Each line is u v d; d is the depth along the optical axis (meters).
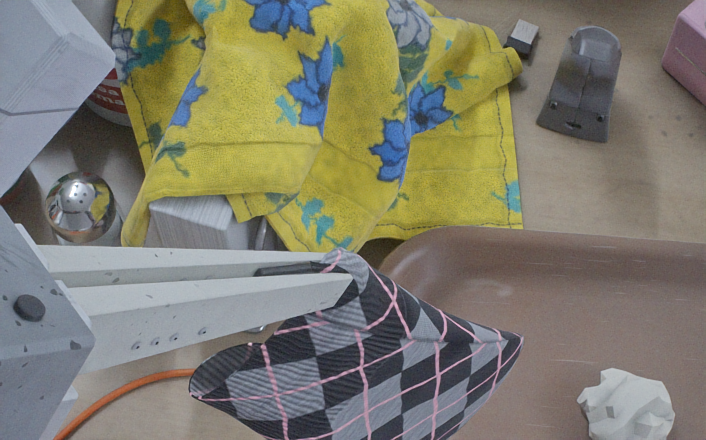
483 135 0.795
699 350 0.754
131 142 0.800
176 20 0.707
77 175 0.701
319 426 0.457
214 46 0.661
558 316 0.761
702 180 0.788
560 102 0.778
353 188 0.708
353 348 0.428
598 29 0.744
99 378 0.758
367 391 0.454
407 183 0.786
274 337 0.416
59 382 0.289
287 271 0.388
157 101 0.706
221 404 0.442
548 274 0.766
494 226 0.778
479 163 0.790
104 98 0.774
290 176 0.652
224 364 0.452
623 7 0.823
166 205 0.648
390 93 0.686
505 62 0.795
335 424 0.460
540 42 0.817
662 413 0.717
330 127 0.699
